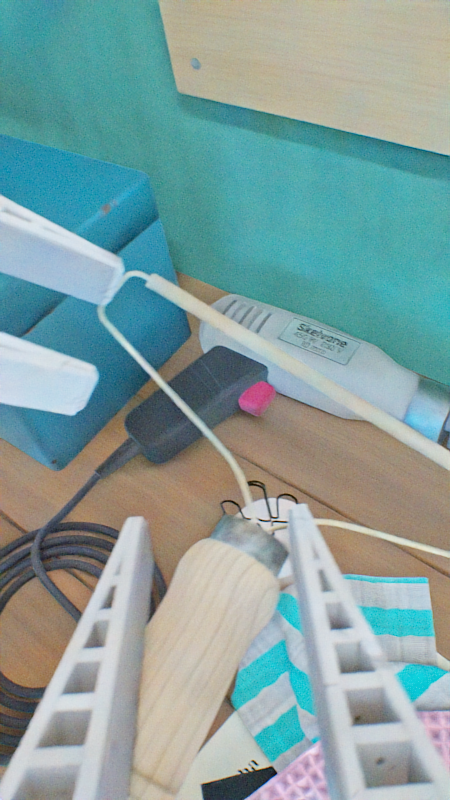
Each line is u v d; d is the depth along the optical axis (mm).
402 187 414
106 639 131
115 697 118
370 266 481
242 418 519
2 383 152
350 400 197
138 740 139
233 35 397
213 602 155
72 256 178
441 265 437
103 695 117
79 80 551
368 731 107
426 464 466
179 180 558
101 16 481
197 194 555
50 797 109
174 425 472
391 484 460
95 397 508
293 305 576
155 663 148
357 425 497
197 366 501
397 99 356
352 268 495
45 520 484
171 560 447
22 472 517
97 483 499
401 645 386
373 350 473
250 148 477
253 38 389
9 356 146
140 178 461
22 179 486
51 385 155
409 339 508
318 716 124
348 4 336
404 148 393
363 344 477
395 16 324
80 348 473
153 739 140
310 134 432
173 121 511
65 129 616
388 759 107
